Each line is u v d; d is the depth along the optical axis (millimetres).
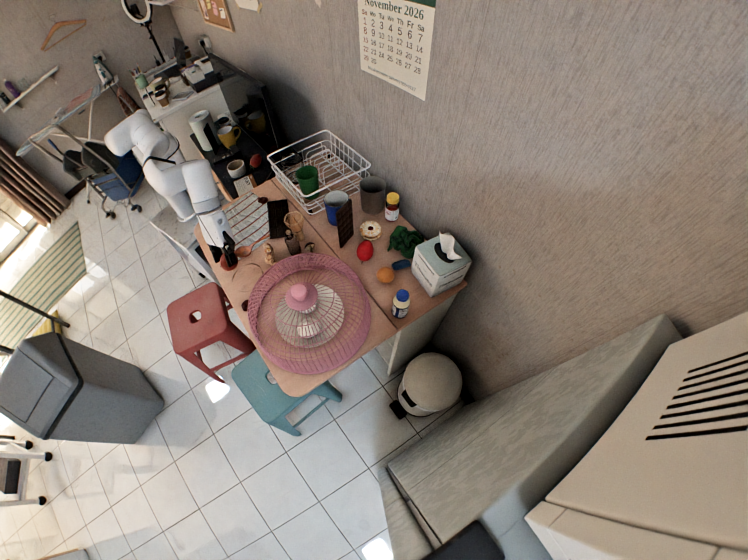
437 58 426
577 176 385
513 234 605
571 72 269
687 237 277
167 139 620
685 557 93
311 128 1068
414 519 424
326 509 1361
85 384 952
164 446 1452
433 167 680
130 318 1679
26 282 1851
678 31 122
